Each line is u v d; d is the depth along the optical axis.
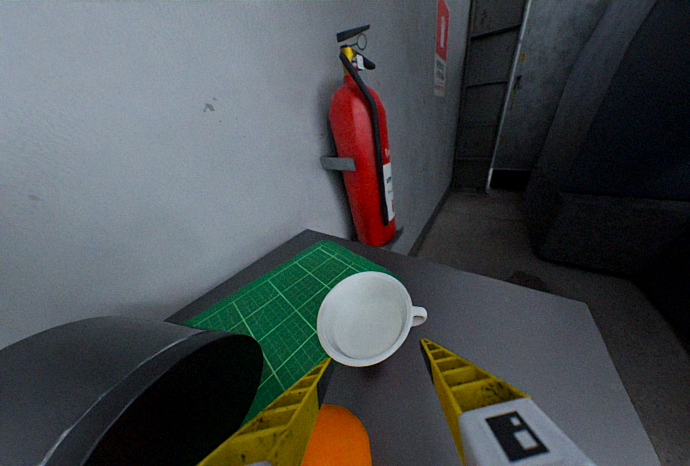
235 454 0.072
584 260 1.197
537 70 1.917
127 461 0.091
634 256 1.063
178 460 0.111
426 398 0.156
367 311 0.221
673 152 0.878
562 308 0.215
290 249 0.365
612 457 0.123
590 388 0.154
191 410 0.117
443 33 1.152
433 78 1.142
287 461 0.070
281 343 0.204
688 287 0.849
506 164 2.499
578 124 1.089
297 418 0.080
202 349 0.122
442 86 1.351
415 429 0.141
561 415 0.142
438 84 1.254
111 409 0.090
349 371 0.178
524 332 0.196
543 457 0.052
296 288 0.272
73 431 0.086
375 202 0.506
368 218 0.532
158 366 0.107
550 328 0.197
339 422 0.121
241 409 0.149
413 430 0.141
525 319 0.208
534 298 0.229
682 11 0.690
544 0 1.670
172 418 0.108
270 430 0.075
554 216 1.162
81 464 0.079
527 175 2.473
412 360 0.182
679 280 0.889
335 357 0.146
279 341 0.206
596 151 0.994
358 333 0.200
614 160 0.981
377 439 0.139
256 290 0.275
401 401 0.156
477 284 0.255
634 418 0.138
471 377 0.093
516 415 0.064
